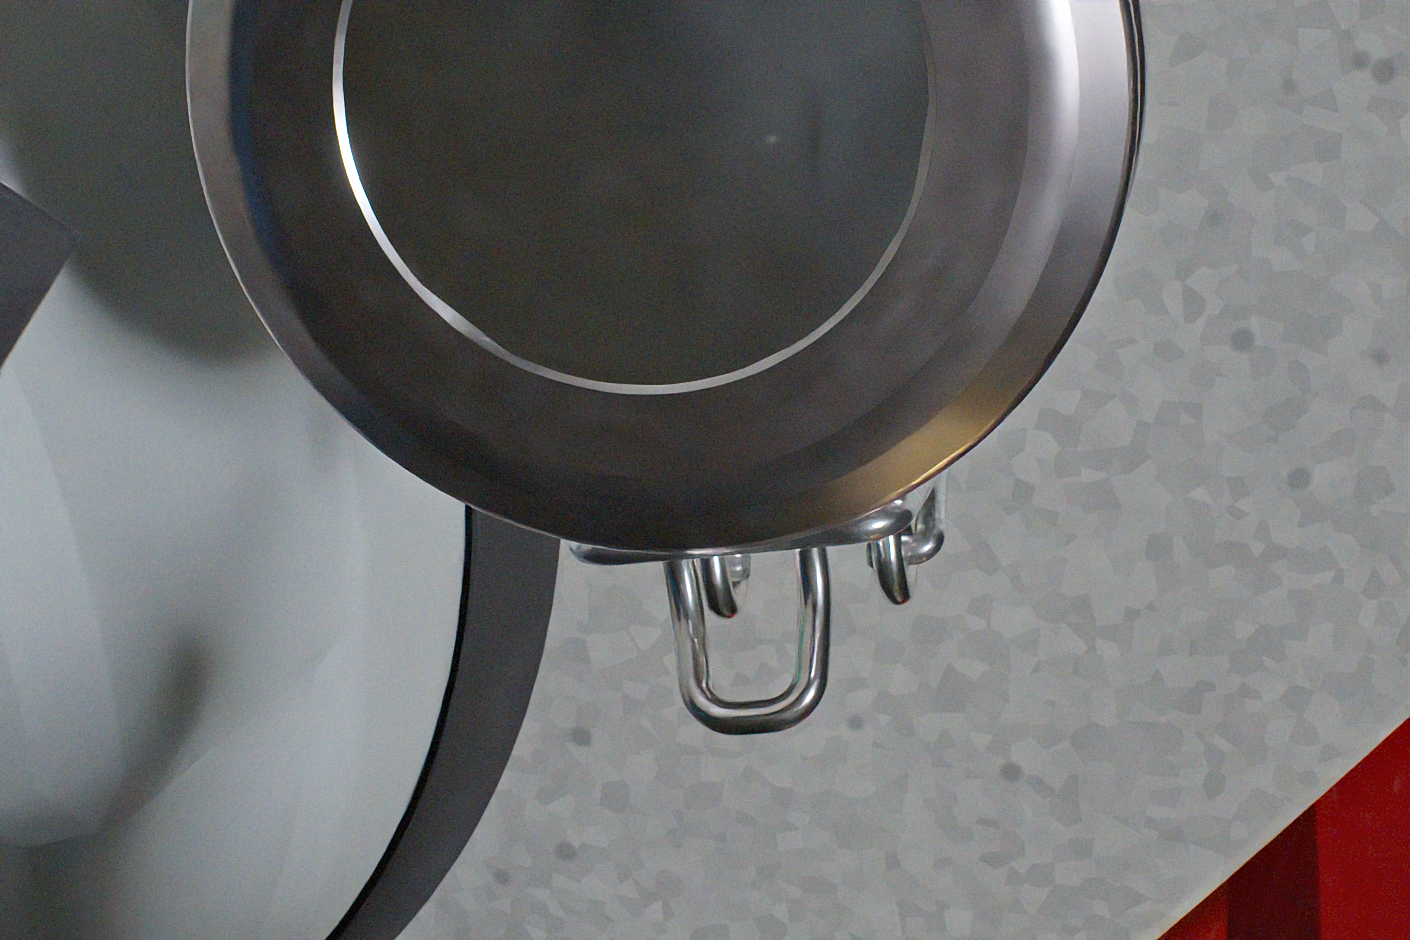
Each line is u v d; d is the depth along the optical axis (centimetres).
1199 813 22.2
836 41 10.9
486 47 11.3
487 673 22.3
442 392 11.9
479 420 11.9
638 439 11.7
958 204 11.0
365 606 19.5
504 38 11.2
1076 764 22.2
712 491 11.7
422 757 22.3
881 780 22.7
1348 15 19.3
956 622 22.0
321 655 19.2
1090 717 22.1
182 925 18.4
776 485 11.7
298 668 18.7
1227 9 19.5
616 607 22.7
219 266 17.6
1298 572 21.1
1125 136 10.9
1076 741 22.2
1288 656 21.4
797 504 11.7
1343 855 84.5
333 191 11.6
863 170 11.1
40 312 15.5
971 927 23.1
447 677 22.1
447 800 22.9
